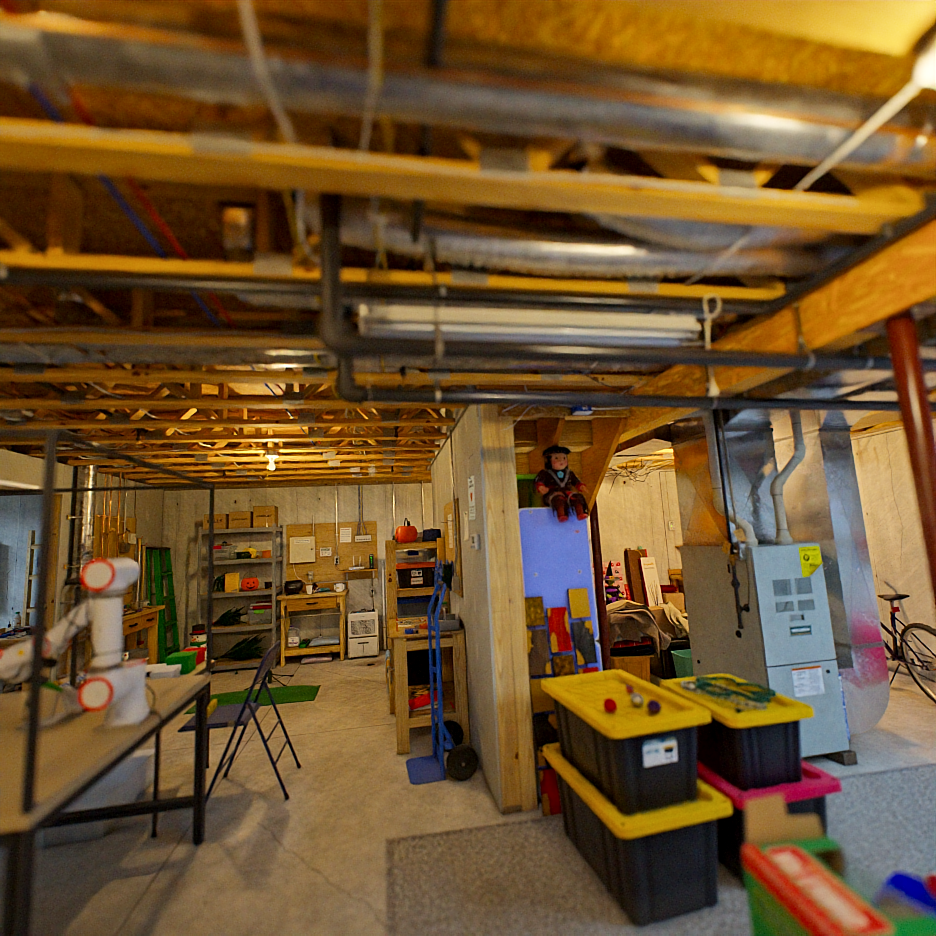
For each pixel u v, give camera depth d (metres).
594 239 1.576
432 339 1.379
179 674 2.952
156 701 2.151
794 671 2.906
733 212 1.329
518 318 1.652
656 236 1.486
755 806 1.283
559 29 1.163
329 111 0.992
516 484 2.814
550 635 2.779
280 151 1.068
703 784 2.019
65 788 1.392
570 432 3.471
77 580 2.485
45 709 2.118
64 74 0.882
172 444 4.097
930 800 2.480
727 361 1.641
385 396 1.812
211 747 3.610
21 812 1.246
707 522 3.397
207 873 2.202
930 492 1.417
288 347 2.158
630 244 1.587
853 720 3.006
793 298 1.763
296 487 6.665
